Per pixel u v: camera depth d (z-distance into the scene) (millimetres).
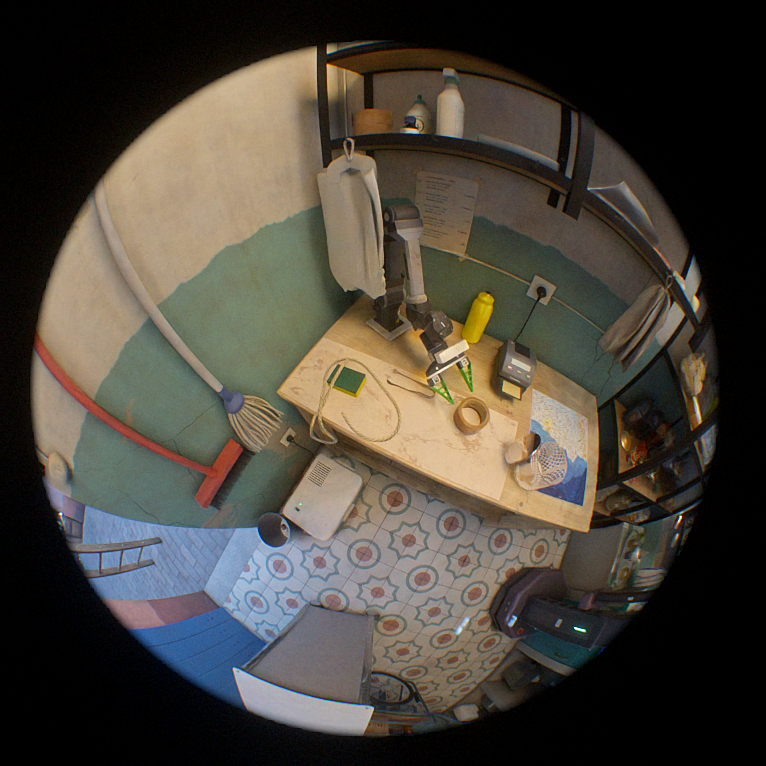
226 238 328
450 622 718
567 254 363
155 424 325
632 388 437
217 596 714
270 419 680
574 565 644
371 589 894
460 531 1068
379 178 467
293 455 1086
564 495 437
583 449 504
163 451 327
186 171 127
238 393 532
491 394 633
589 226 245
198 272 312
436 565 963
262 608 745
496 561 925
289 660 248
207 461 529
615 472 390
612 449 702
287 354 744
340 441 1175
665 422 268
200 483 511
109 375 180
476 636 608
